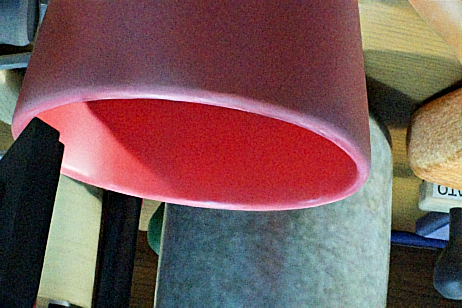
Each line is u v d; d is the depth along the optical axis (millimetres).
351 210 422
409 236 740
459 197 566
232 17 222
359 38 255
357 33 253
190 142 315
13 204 147
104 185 305
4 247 140
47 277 624
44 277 623
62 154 162
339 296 409
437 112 446
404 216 697
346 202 421
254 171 309
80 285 638
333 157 282
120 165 307
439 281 558
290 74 222
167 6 223
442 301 750
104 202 732
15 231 141
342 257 414
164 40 219
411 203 660
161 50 218
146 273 722
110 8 228
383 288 438
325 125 225
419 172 466
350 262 416
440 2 301
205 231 420
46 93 229
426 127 453
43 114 274
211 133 315
